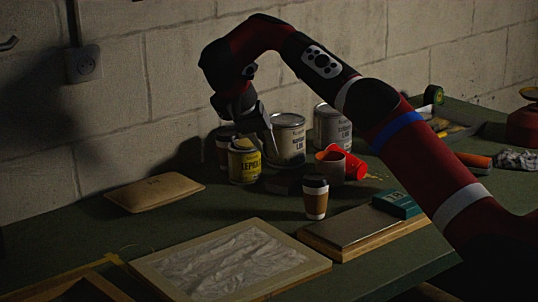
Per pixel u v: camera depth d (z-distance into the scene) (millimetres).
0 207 1934
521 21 3098
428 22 2748
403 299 2808
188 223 1933
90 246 1836
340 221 1859
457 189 1333
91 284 1646
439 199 1341
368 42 2587
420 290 2860
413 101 2740
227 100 1841
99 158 2071
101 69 1968
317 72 1705
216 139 2186
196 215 1972
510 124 2359
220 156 2202
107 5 1963
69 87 1961
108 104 2043
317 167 2091
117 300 1580
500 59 3080
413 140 1395
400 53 2702
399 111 1434
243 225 1865
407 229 1854
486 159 2142
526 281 1257
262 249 1751
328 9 2435
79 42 1925
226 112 1845
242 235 1812
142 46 2059
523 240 1274
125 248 1824
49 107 1942
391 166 1418
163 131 2175
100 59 1959
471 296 2202
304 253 1738
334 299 1611
